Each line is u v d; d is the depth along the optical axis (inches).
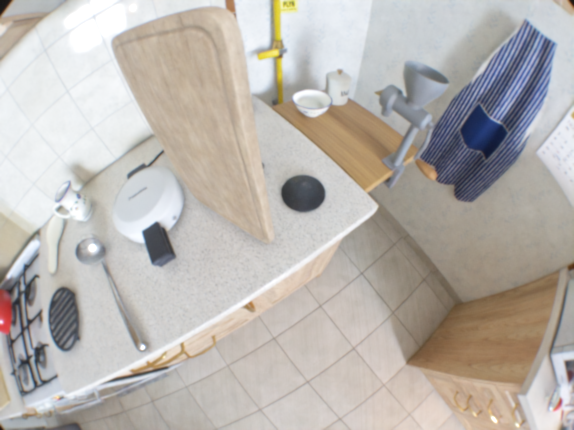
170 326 13.16
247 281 14.95
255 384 38.16
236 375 39.03
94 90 13.28
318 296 47.80
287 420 33.85
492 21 9.55
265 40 21.79
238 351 41.76
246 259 15.71
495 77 14.19
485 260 31.53
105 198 18.65
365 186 18.74
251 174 8.51
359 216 17.32
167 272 15.11
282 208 17.70
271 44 22.76
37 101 8.29
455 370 23.11
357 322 44.66
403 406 33.53
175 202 15.90
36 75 6.35
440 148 28.99
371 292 47.83
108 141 18.93
